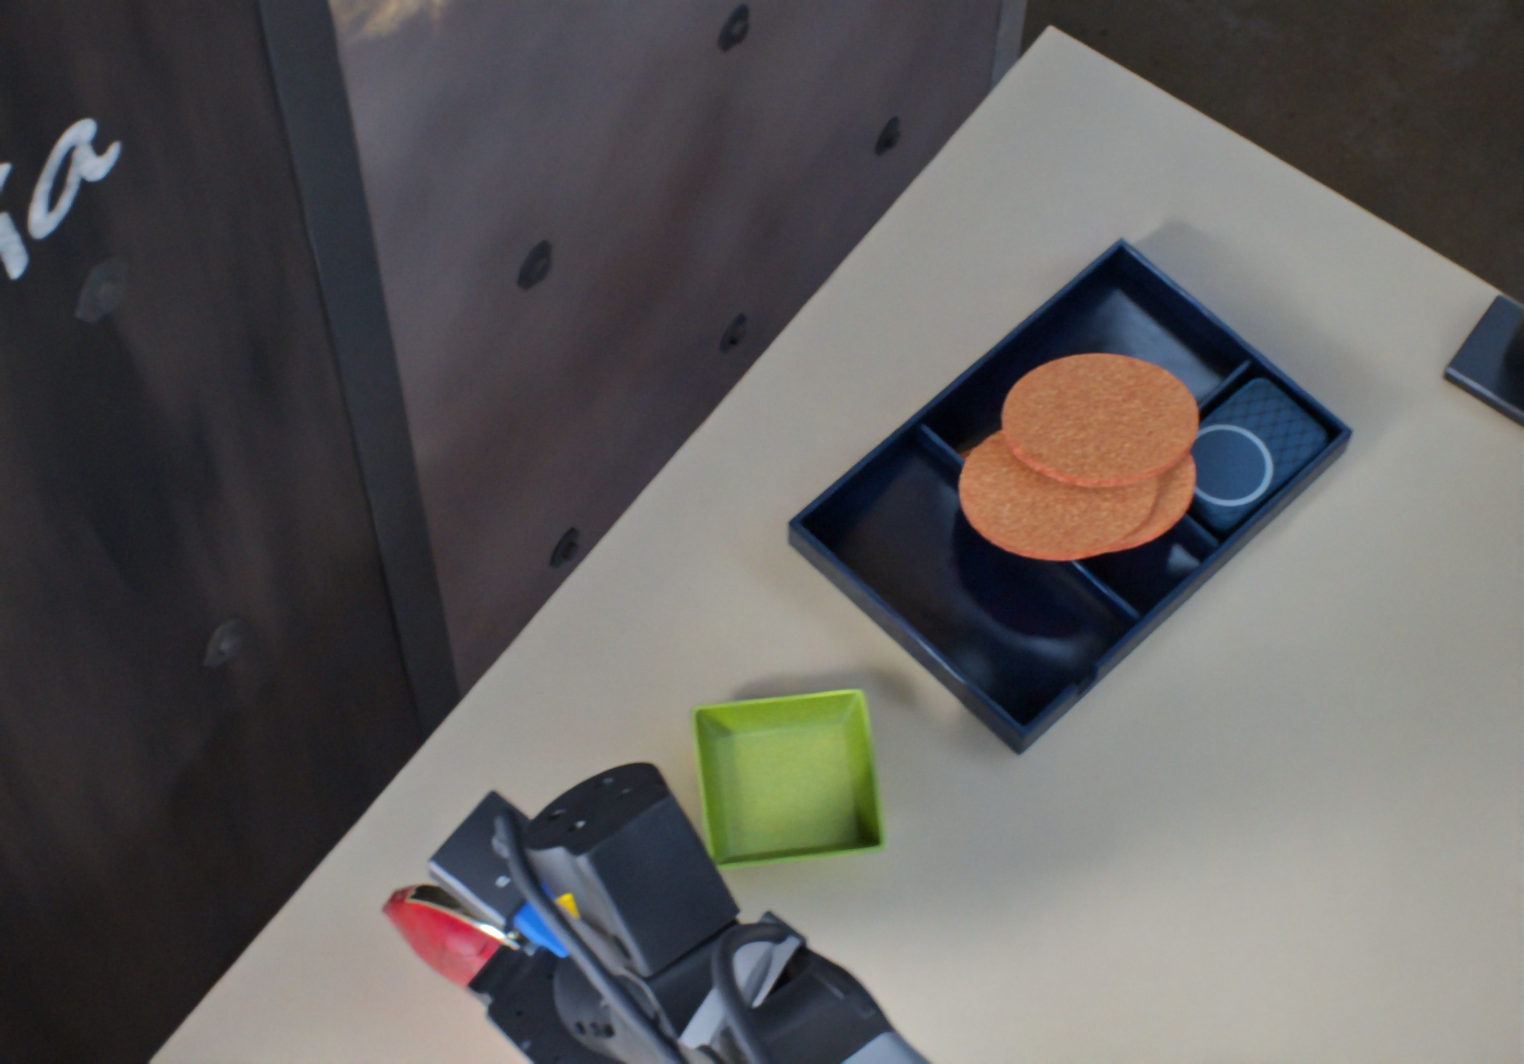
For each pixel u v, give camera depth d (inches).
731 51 68.01
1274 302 61.57
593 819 43.51
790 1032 40.90
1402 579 58.54
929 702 57.15
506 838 44.74
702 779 55.47
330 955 54.57
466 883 46.63
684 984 43.23
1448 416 60.33
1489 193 98.78
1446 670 57.60
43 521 50.35
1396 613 58.18
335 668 66.18
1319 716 57.11
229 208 50.46
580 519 76.03
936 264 61.89
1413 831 55.99
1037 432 58.36
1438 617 58.15
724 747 56.42
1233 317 61.38
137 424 51.60
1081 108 63.84
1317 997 54.41
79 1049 64.26
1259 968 54.67
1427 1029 54.13
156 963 65.74
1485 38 101.90
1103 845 55.79
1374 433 60.11
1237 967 54.67
